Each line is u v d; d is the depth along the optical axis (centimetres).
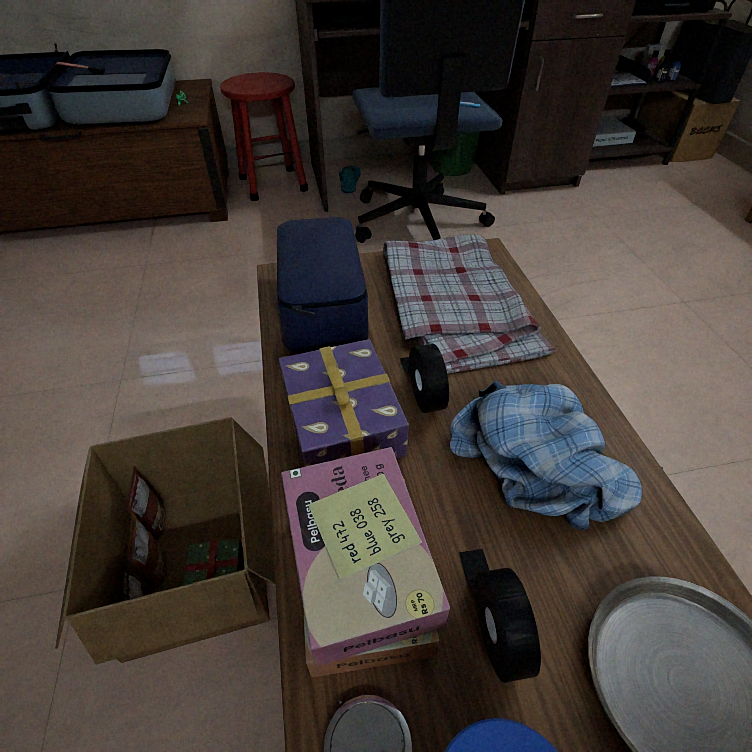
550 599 47.9
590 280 180.1
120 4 195.3
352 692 42.6
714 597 46.4
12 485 121.4
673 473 123.3
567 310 168.1
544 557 50.8
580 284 178.4
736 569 106.6
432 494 55.9
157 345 156.4
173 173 192.5
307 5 163.3
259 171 244.1
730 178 237.5
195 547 99.4
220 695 90.7
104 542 96.9
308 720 41.2
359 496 45.5
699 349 154.6
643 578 47.6
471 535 52.5
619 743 40.1
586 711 41.6
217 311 168.2
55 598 102.7
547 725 40.9
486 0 135.2
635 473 54.5
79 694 90.9
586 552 51.2
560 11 177.4
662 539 52.1
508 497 53.6
